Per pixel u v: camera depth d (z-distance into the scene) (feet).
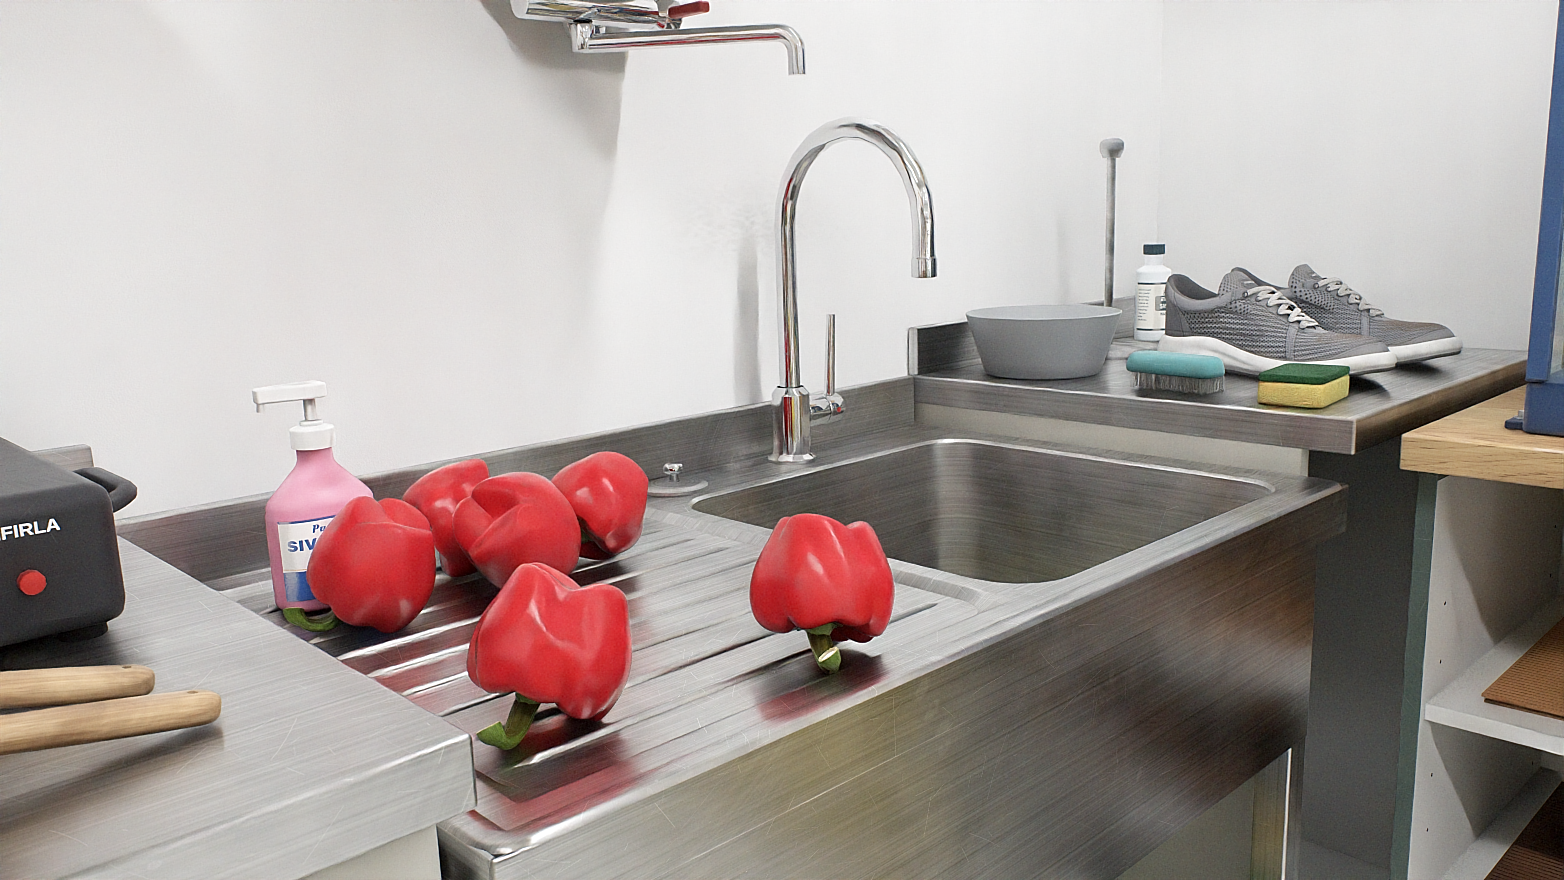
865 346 4.835
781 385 4.306
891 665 2.411
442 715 2.289
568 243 3.817
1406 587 5.584
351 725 1.724
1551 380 3.737
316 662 1.974
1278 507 3.488
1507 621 4.677
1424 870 4.326
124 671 1.818
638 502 3.145
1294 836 3.997
